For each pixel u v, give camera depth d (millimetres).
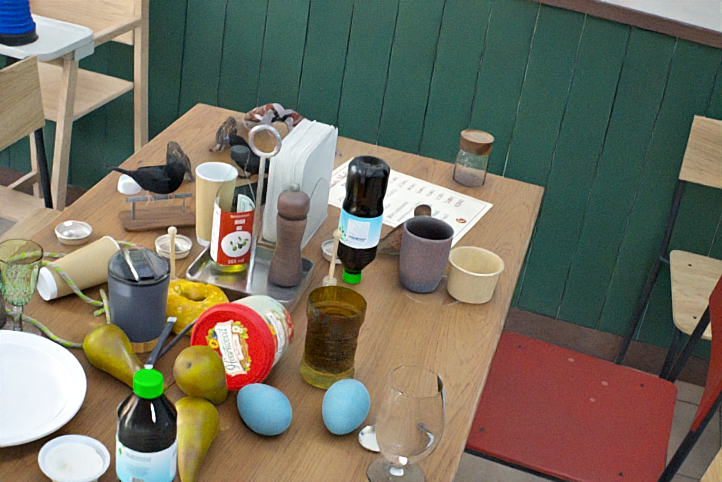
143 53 2747
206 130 2072
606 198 2716
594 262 2806
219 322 1303
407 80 2733
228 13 2795
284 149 1629
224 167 1653
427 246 1582
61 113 2468
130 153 3082
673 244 2715
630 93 2574
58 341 1378
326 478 1231
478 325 1579
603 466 1784
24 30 2358
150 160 1917
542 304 2907
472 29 2622
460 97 2712
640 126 2604
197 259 1578
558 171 2722
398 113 2782
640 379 2041
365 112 2809
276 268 1579
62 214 1693
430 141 2791
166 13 2846
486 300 1639
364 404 1295
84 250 1490
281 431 1269
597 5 2490
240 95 2893
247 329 1294
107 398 1298
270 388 1278
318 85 2813
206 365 1212
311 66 2794
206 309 1441
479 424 1846
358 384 1309
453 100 2721
